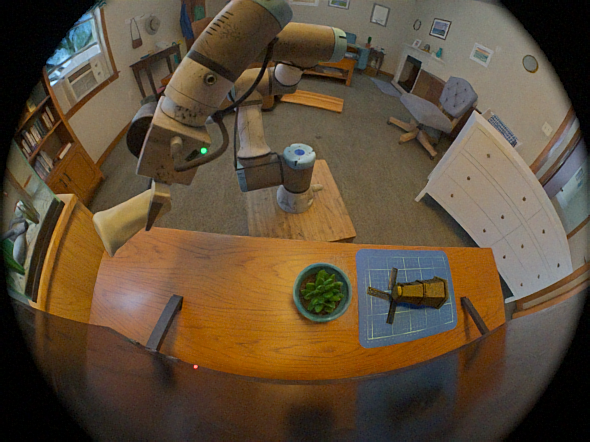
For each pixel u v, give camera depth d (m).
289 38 0.160
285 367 0.281
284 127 1.554
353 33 2.595
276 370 0.276
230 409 0.101
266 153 0.445
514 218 0.626
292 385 0.185
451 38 1.206
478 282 0.379
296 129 1.550
